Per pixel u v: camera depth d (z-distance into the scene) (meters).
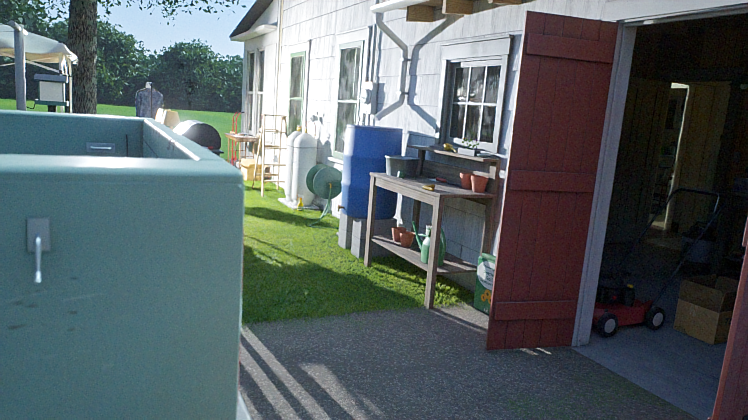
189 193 0.896
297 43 8.477
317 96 7.861
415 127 5.414
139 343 0.908
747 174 5.955
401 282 4.704
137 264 0.883
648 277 5.476
